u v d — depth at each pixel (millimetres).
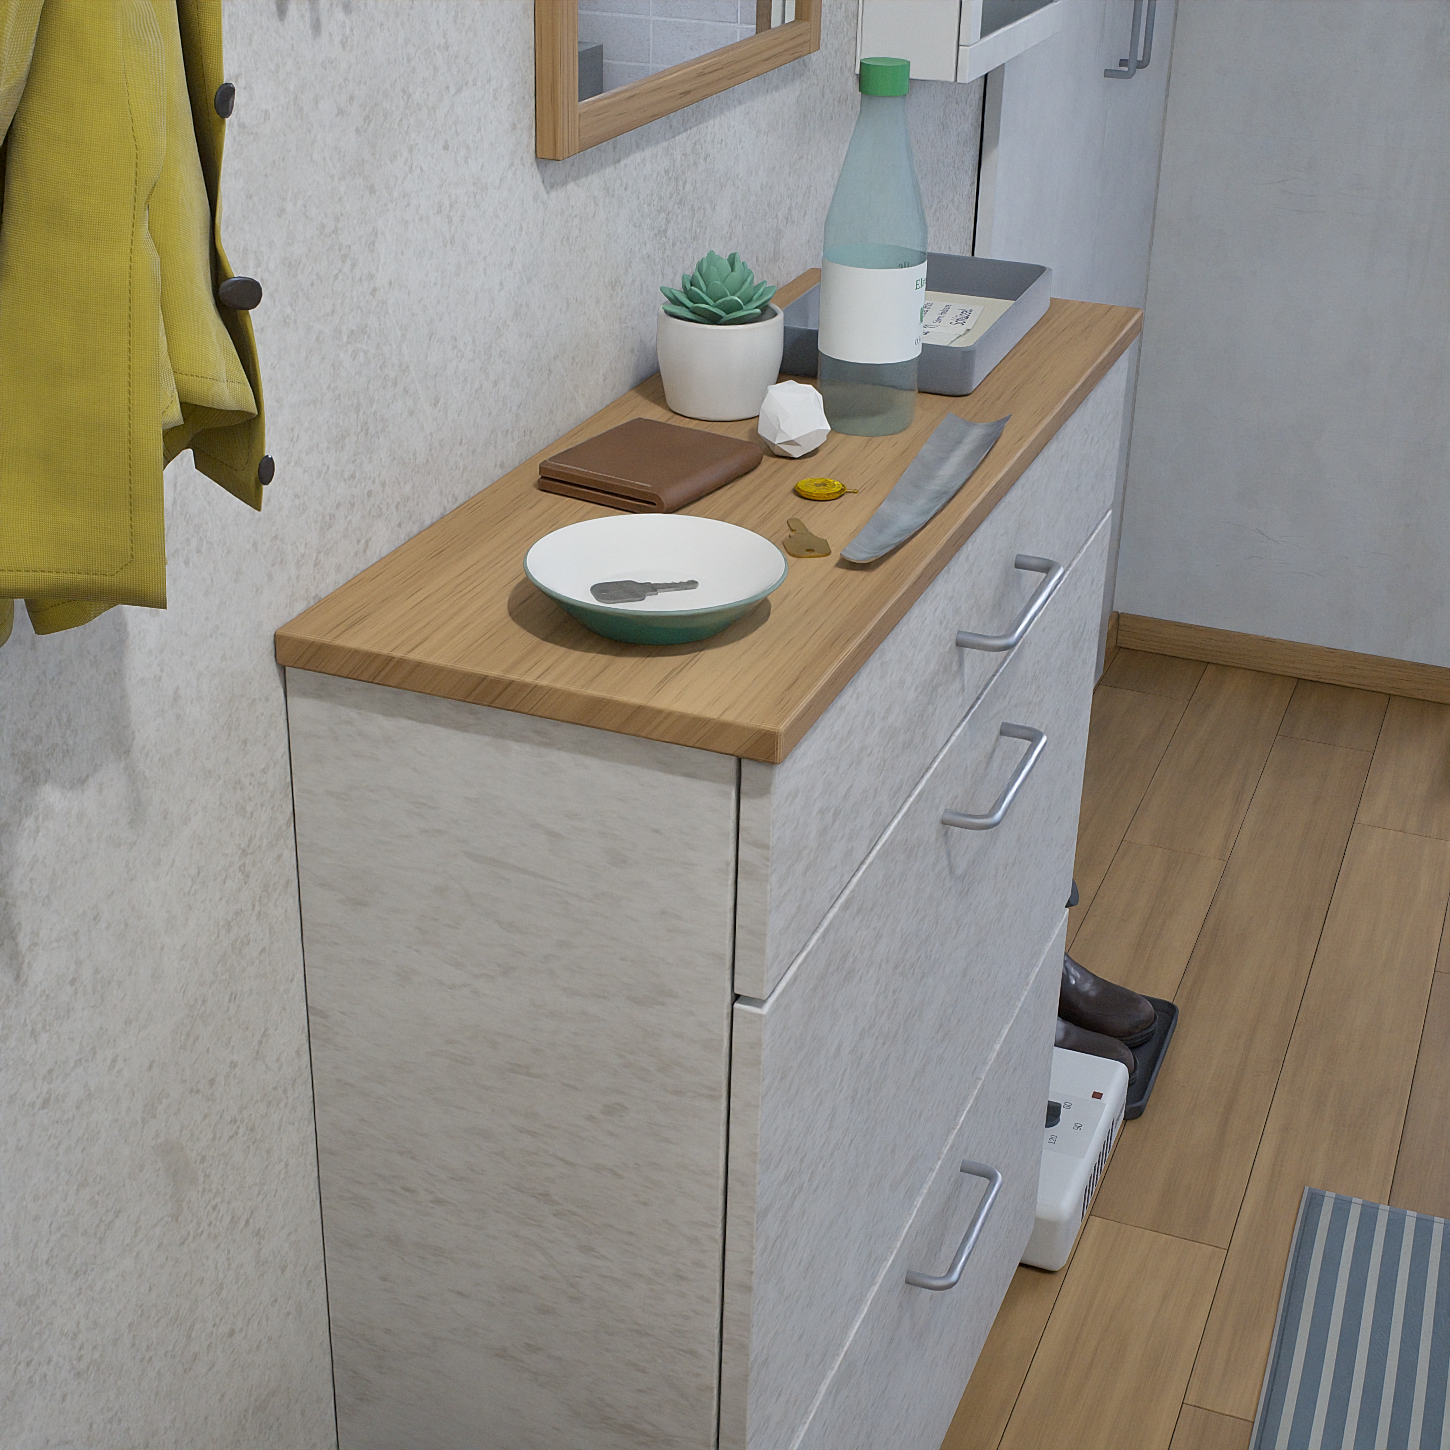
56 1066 1013
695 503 1299
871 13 1796
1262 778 3111
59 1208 1036
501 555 1218
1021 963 1771
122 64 732
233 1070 1166
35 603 870
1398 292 3142
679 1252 1197
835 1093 1279
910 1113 1481
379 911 1179
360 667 1108
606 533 1183
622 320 1467
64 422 770
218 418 864
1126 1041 2474
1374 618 3347
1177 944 2704
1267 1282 2142
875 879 1274
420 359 1216
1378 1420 1969
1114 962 2663
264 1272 1240
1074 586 1686
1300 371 3239
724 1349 1216
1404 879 2862
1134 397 3334
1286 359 3240
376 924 1184
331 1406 1353
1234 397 3291
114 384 765
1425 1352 2051
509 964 1160
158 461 776
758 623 1142
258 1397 1260
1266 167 3141
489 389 1302
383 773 1140
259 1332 1247
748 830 1073
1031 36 1958
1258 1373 2027
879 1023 1349
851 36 1798
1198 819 2996
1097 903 2788
